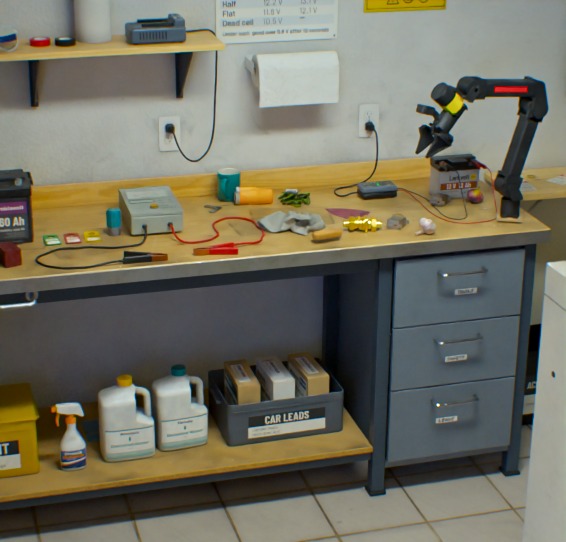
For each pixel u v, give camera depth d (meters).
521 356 4.329
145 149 4.348
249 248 3.962
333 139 4.525
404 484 4.426
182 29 4.036
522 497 4.350
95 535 4.113
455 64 4.555
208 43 4.054
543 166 4.794
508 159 4.160
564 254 4.952
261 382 4.427
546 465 1.949
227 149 4.429
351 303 4.517
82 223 4.163
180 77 4.253
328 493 4.366
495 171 4.745
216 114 4.375
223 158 4.436
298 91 4.288
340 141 4.534
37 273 3.753
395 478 4.466
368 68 4.470
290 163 4.511
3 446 4.038
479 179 4.646
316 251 3.949
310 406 4.316
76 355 4.535
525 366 4.348
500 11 4.533
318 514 4.243
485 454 4.622
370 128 4.504
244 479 4.447
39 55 3.904
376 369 4.189
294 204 4.340
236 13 4.270
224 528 4.159
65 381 4.558
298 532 4.141
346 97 4.484
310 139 4.501
